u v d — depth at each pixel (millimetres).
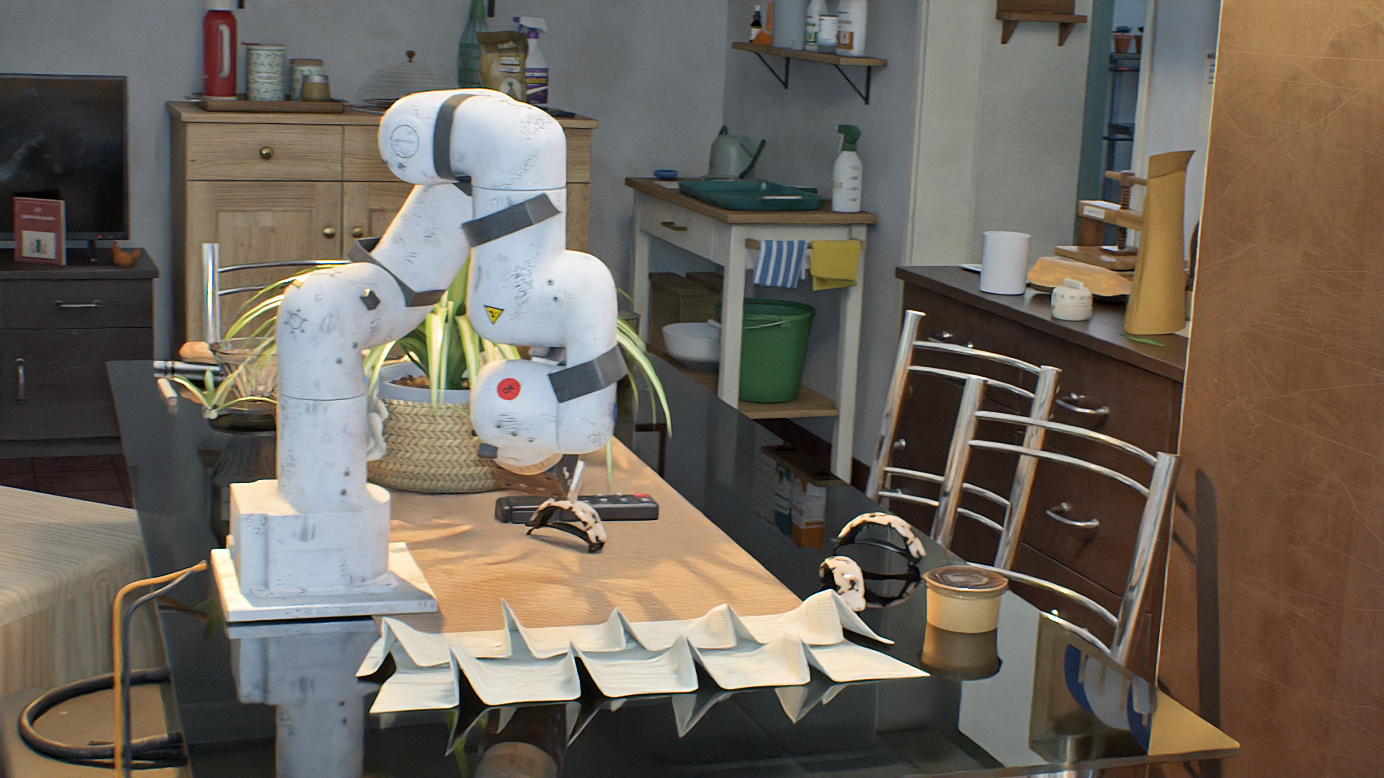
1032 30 4953
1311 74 1823
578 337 1718
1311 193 1828
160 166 5583
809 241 5065
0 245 5483
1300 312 1848
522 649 1753
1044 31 4964
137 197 5579
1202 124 3788
